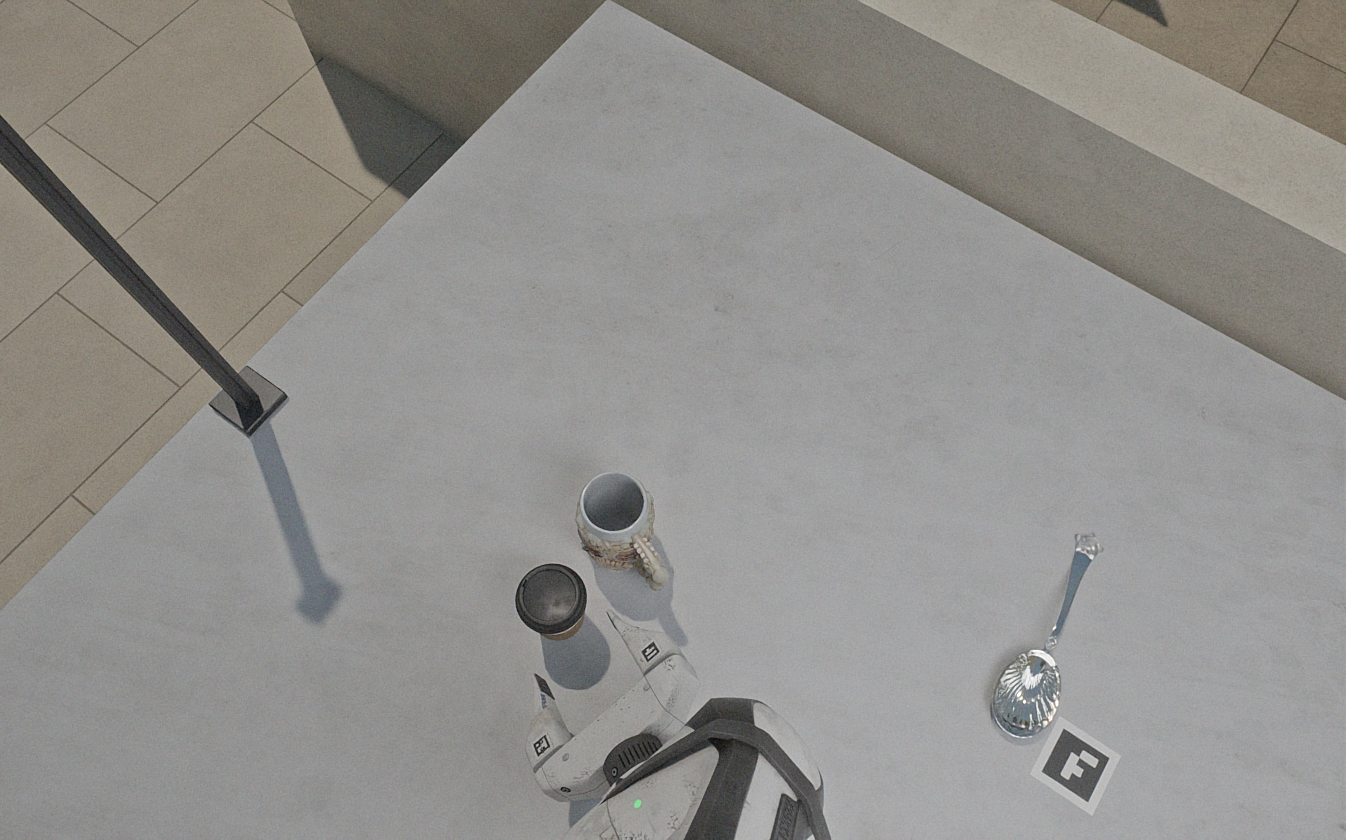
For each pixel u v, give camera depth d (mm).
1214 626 984
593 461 1049
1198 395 1088
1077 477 1047
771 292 1136
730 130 1230
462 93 2123
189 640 968
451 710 944
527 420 1068
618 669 961
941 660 968
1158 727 944
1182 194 1180
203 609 981
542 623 872
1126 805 916
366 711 943
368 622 977
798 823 515
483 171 1200
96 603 982
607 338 1109
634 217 1176
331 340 1104
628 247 1158
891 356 1104
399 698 948
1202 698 956
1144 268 1310
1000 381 1092
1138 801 917
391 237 1161
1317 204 1134
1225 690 959
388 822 903
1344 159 1160
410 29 2043
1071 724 944
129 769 919
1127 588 999
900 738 938
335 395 1077
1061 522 1027
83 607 980
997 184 1355
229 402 1059
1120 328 1121
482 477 1040
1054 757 932
